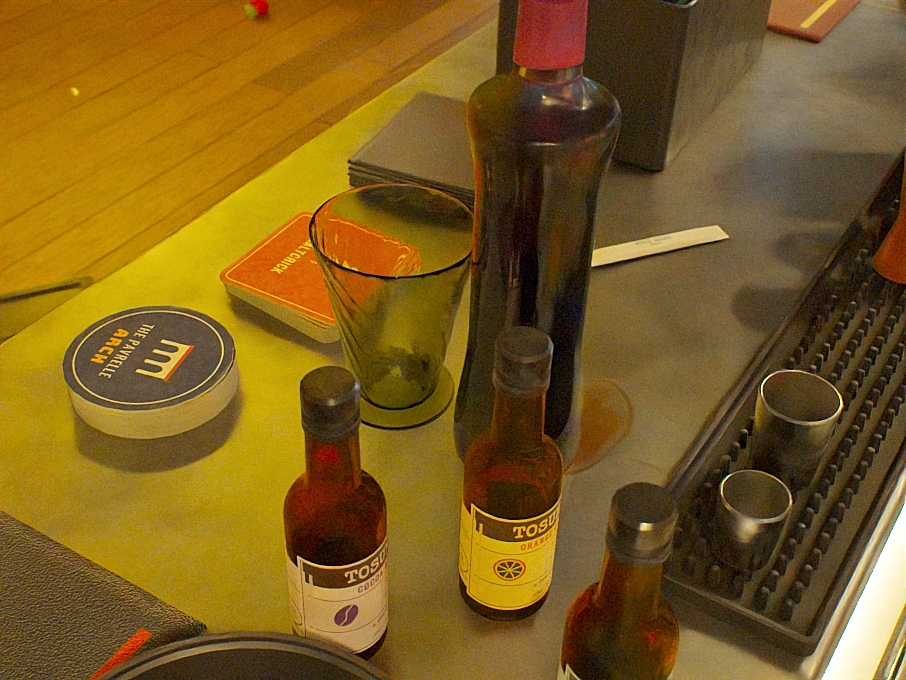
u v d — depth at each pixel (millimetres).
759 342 748
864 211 847
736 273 806
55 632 558
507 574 551
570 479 651
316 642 473
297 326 744
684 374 722
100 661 546
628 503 425
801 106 995
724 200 877
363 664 466
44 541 601
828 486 635
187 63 3365
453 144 875
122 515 622
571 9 499
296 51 3443
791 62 1059
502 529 533
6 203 2783
